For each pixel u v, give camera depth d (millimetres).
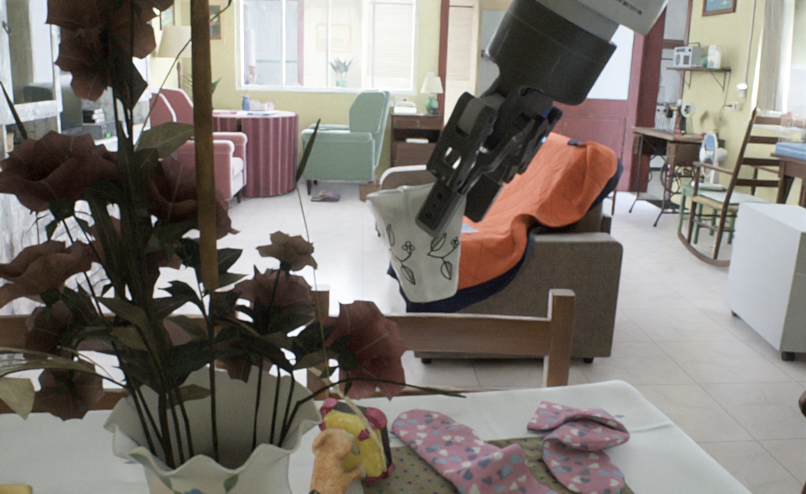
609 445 781
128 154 292
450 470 749
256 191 6169
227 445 481
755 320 3175
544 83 423
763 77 4674
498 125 440
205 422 474
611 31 422
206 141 300
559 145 3012
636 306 3641
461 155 426
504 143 450
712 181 5074
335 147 6280
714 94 5470
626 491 732
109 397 1009
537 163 3249
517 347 1037
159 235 319
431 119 6775
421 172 4589
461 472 722
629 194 7123
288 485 448
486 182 524
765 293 3087
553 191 2789
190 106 5714
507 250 2671
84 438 794
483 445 801
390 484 735
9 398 440
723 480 741
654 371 2835
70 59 286
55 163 294
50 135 288
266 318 476
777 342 2945
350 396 466
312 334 439
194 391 380
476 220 535
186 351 359
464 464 763
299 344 438
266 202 6045
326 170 6333
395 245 506
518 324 1028
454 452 786
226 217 320
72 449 770
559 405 909
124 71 291
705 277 4217
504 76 430
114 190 305
